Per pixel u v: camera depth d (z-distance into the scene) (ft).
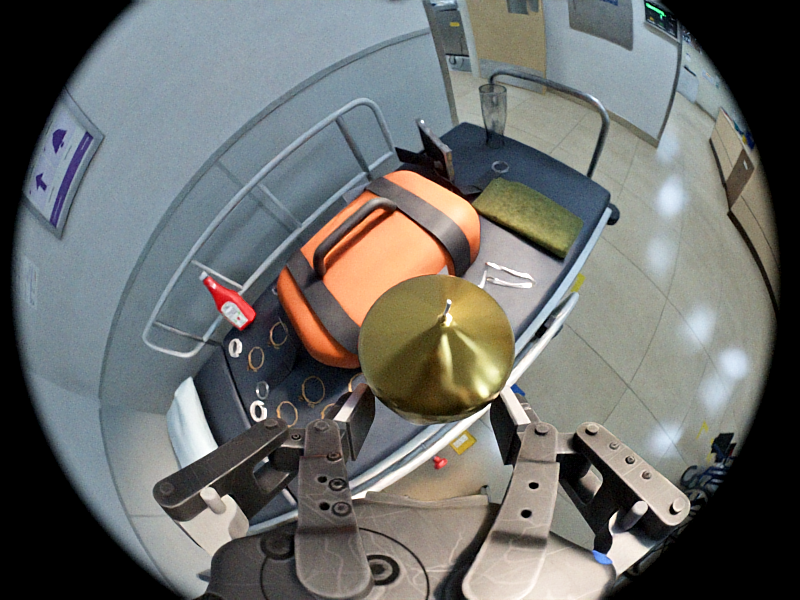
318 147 2.162
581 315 2.977
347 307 1.271
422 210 1.362
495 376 0.250
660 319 2.317
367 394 0.332
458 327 0.252
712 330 1.499
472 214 1.370
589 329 2.846
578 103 4.895
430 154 1.991
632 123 3.616
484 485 2.409
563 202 1.619
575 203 1.579
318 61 1.478
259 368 1.841
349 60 1.621
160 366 2.124
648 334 2.353
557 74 4.599
